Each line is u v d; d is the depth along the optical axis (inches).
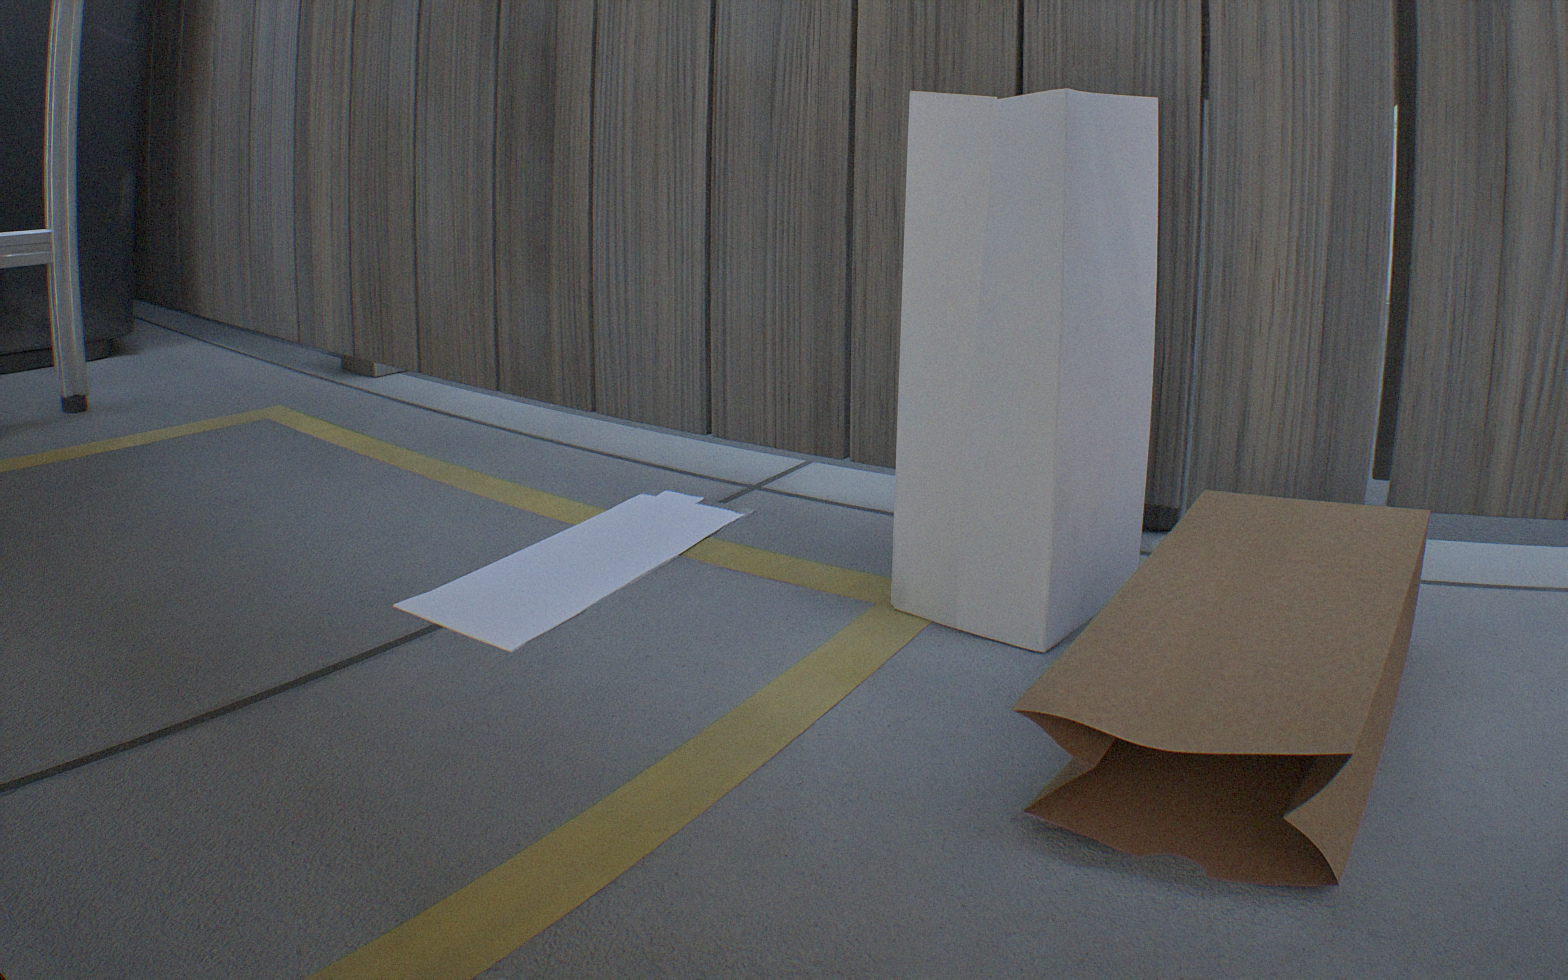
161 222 58.03
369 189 45.97
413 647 22.24
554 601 25.95
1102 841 16.10
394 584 25.72
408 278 44.96
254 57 50.84
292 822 14.27
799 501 35.84
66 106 35.87
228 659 19.59
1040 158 24.08
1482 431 26.59
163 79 57.15
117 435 34.68
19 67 40.22
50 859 10.42
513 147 41.27
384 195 45.44
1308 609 19.08
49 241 35.25
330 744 17.22
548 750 18.67
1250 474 29.67
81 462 30.59
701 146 37.11
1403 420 27.62
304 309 49.43
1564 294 25.35
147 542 25.04
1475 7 25.94
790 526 33.29
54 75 34.83
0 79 39.09
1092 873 15.51
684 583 28.13
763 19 35.68
